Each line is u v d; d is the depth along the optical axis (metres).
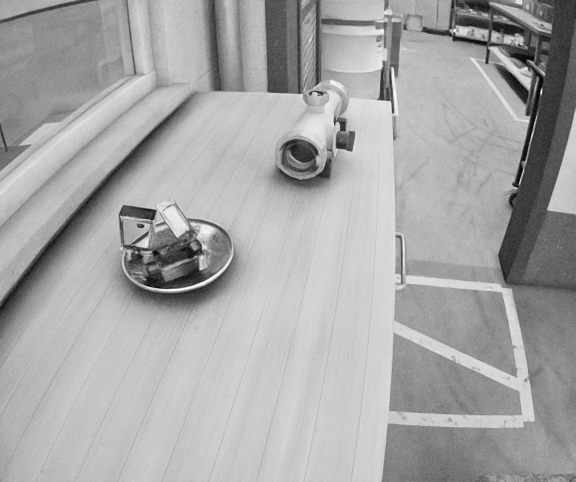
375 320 0.583
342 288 0.633
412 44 5.492
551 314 1.672
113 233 0.747
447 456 1.221
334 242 0.717
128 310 0.602
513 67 4.013
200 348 0.551
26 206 0.698
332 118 0.931
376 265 0.670
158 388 0.500
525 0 4.155
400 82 4.055
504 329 1.634
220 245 0.691
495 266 1.941
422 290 1.840
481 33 5.711
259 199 0.820
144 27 1.032
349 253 0.694
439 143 2.969
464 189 2.483
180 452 0.431
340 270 0.664
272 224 0.758
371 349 0.544
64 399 0.476
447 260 1.988
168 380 0.510
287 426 0.460
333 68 2.840
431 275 1.912
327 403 0.483
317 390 0.498
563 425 1.234
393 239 0.720
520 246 1.709
